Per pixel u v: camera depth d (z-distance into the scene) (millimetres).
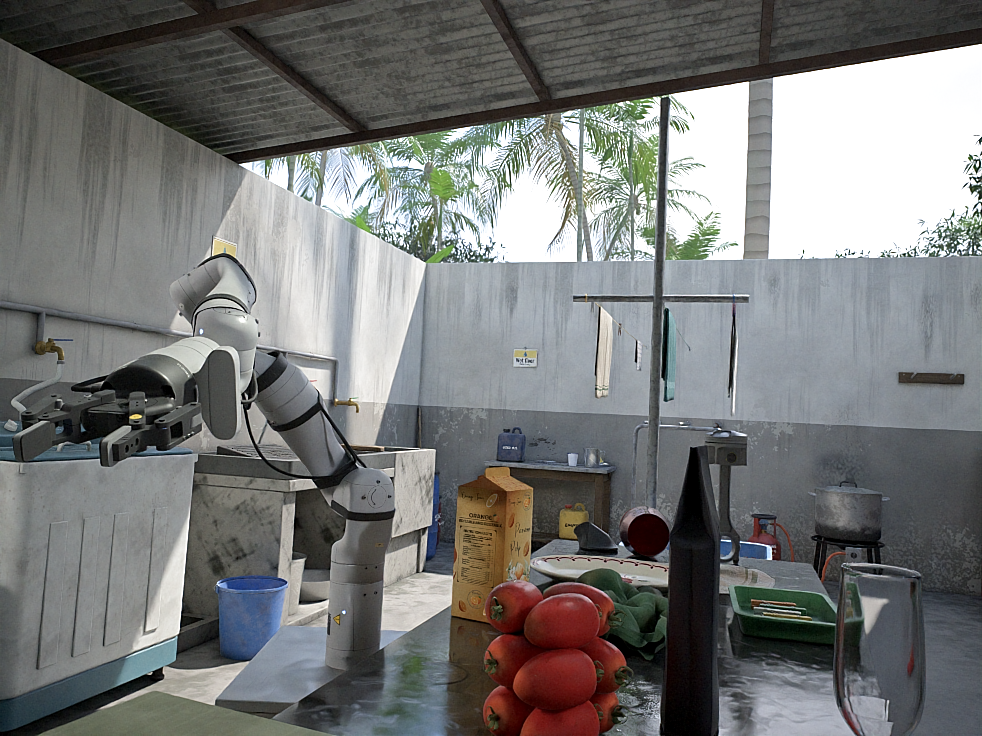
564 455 6133
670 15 2997
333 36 3071
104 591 2600
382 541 1334
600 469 5582
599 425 6068
